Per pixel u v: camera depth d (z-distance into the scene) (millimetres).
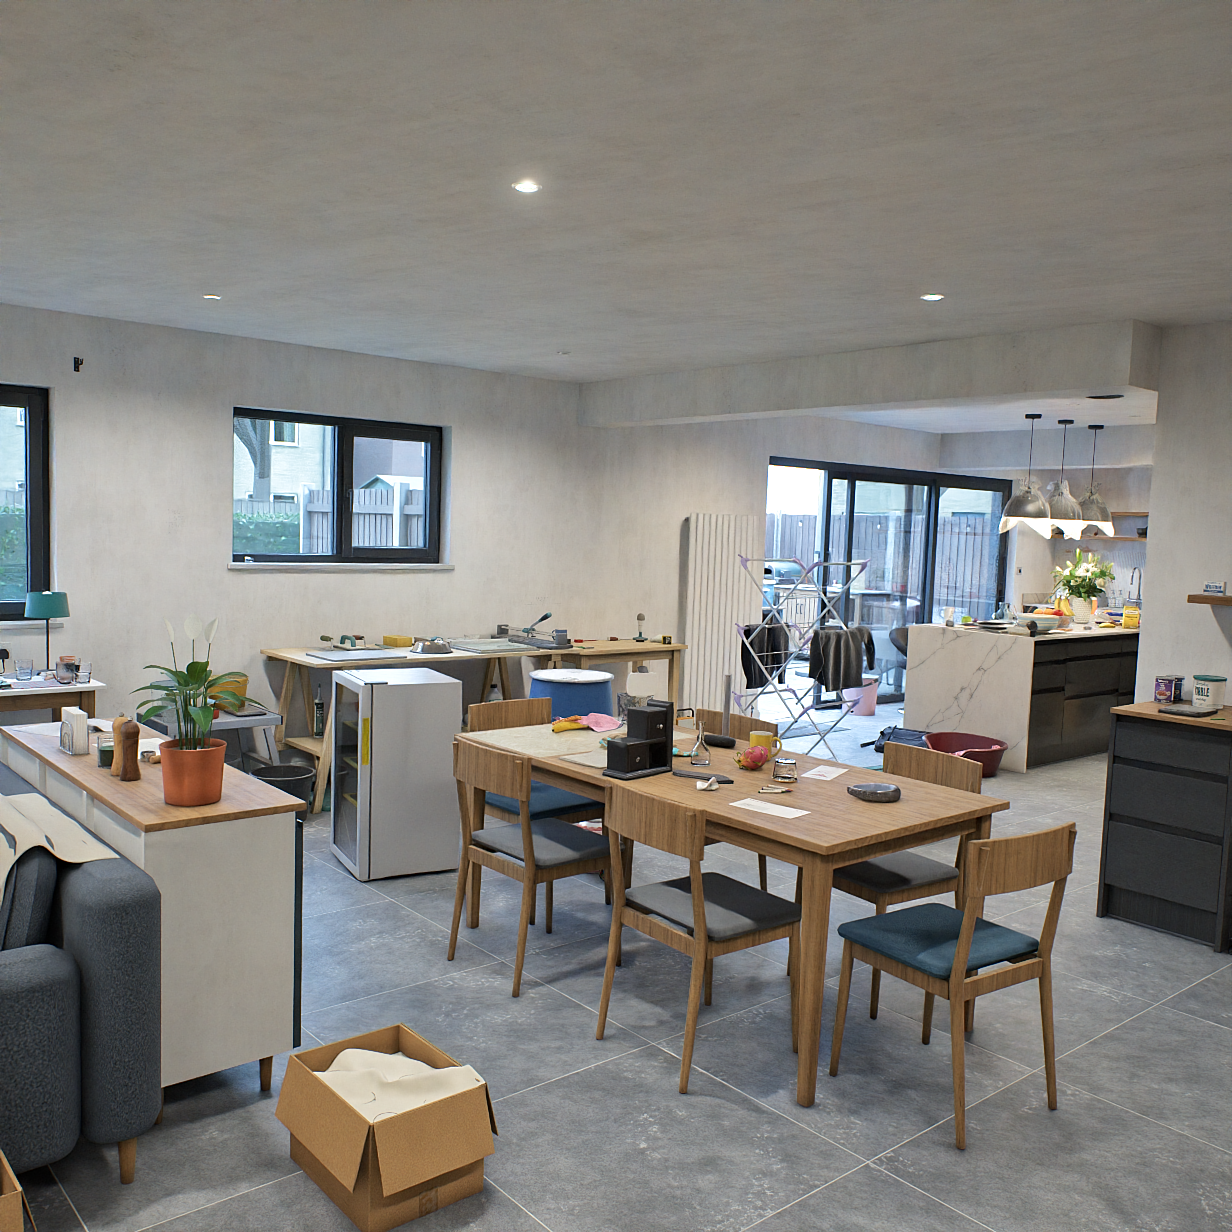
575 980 3887
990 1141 2942
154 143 2968
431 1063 2801
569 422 7662
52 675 5384
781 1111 3057
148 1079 2562
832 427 9444
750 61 2317
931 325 5133
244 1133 2855
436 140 2867
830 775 3806
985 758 7380
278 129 2827
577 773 3736
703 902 3118
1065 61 2263
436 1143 2509
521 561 7508
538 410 7487
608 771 3669
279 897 2991
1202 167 2866
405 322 5542
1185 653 4961
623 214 3486
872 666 6863
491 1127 2675
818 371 6113
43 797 3198
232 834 2892
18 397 5569
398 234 3829
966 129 2658
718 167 3002
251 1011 2969
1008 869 2885
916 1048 3462
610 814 3372
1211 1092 3249
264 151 3002
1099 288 4268
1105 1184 2763
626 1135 2909
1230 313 4639
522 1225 2521
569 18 2149
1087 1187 2748
